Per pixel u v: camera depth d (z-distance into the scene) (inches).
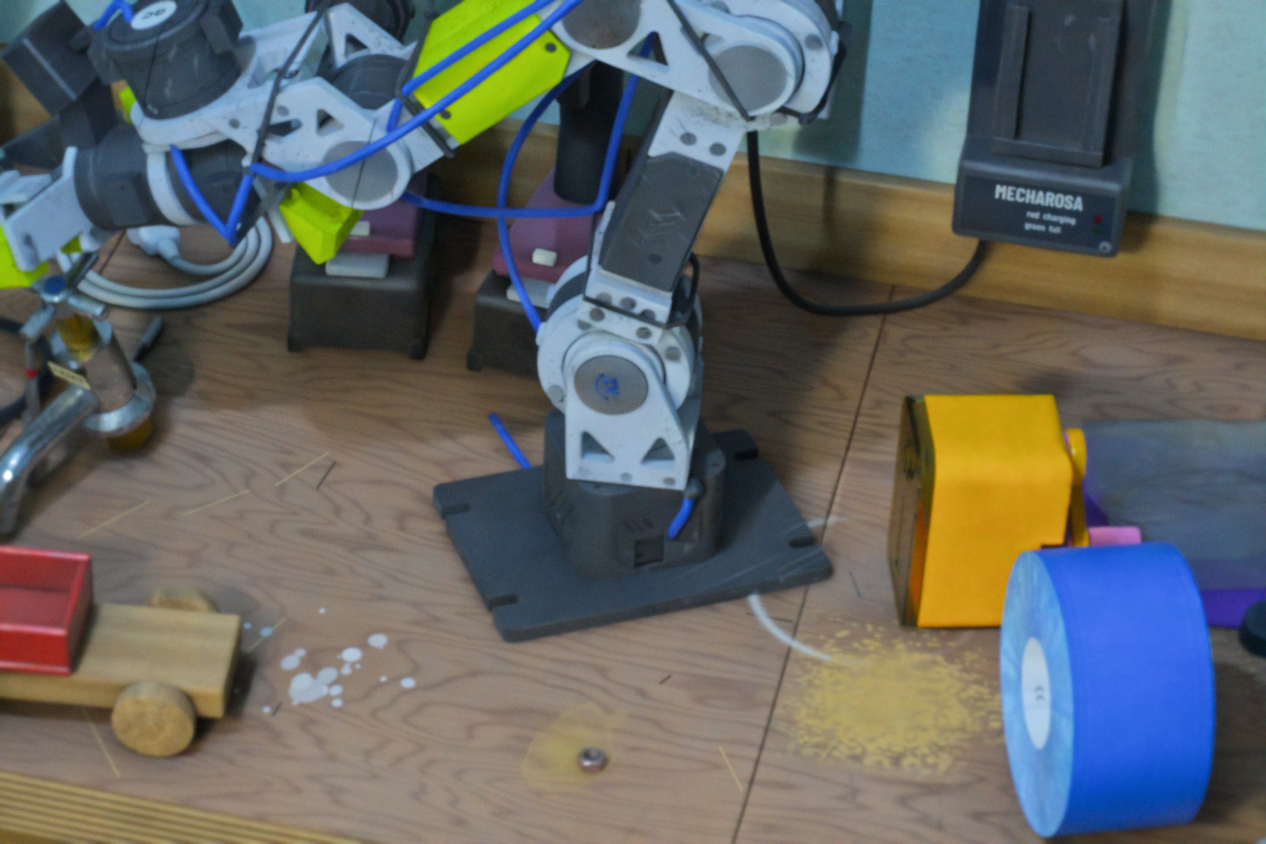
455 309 81.90
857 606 73.53
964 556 71.75
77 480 75.99
